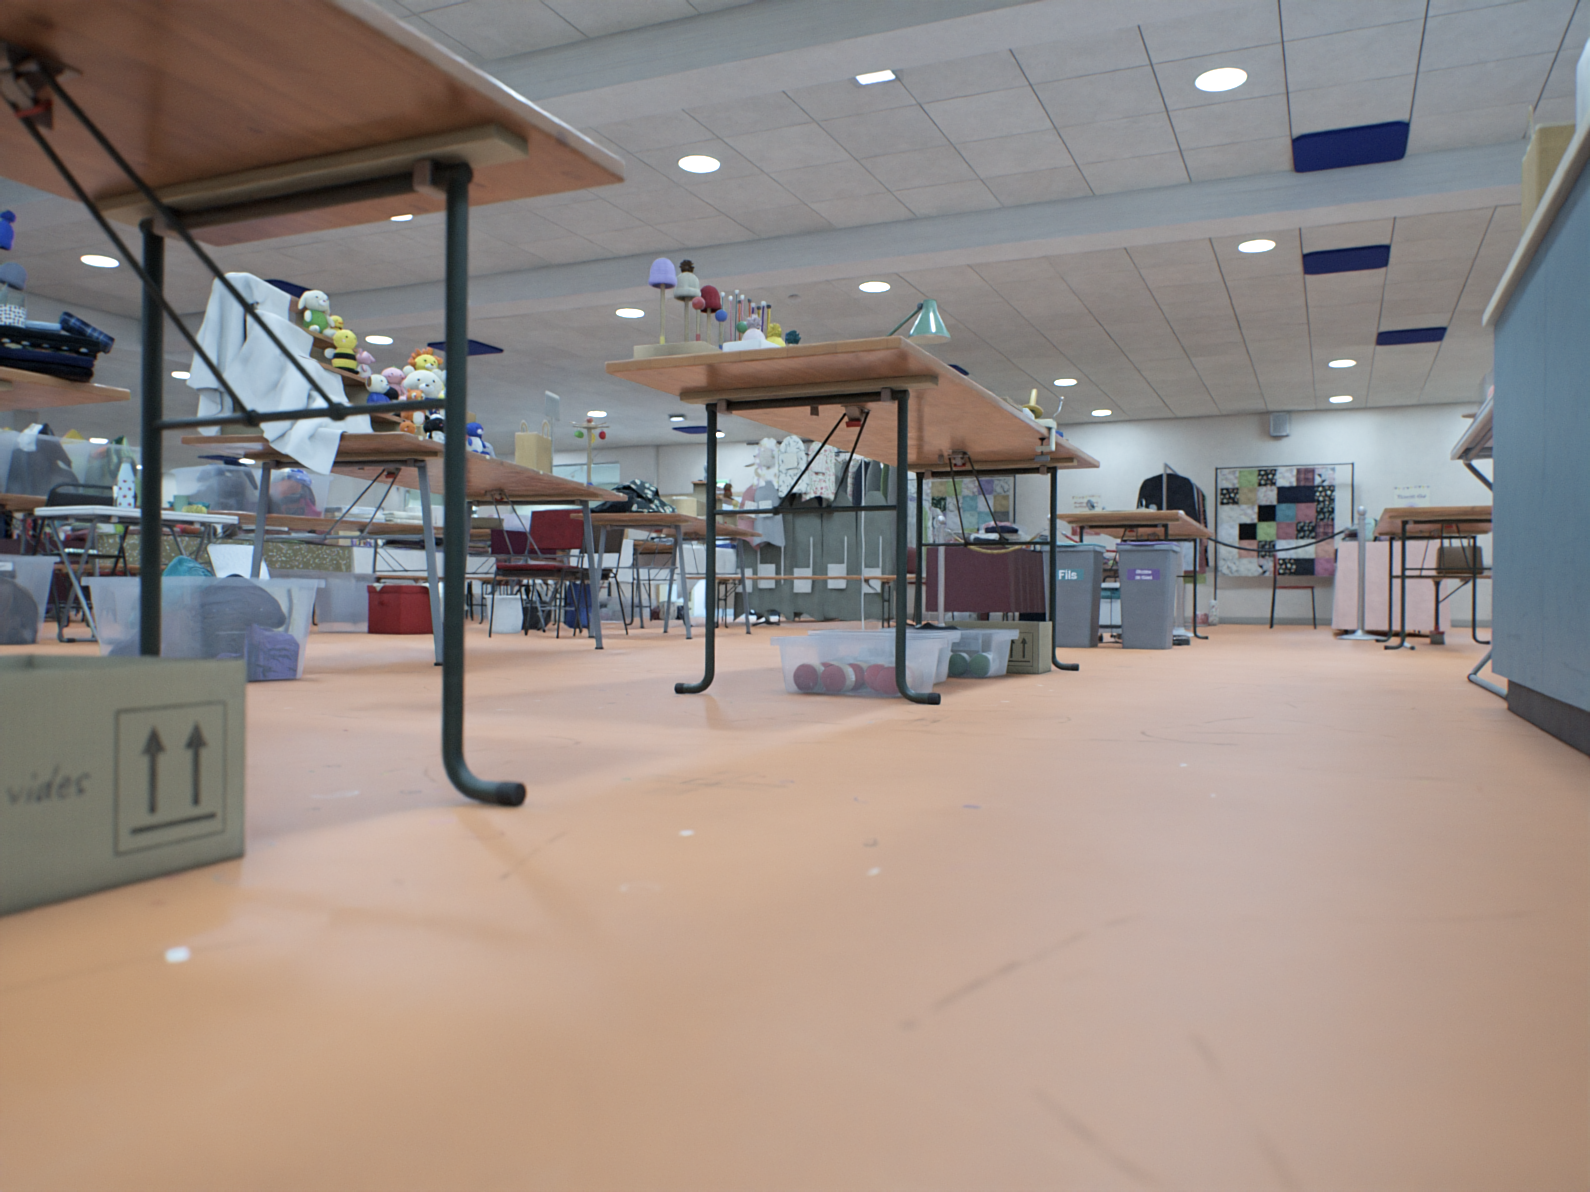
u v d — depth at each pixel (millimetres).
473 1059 575
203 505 7133
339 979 694
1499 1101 536
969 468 4260
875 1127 503
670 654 5153
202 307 10852
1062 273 9505
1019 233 7895
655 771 1564
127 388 15064
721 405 2854
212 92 1198
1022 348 12281
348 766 1586
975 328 11414
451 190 1312
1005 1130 502
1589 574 1666
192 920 819
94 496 6145
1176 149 6913
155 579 1514
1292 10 5296
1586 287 1701
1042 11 4825
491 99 1216
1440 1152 485
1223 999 672
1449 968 734
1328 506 15651
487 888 918
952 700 2779
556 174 1419
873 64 5311
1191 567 11480
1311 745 1926
